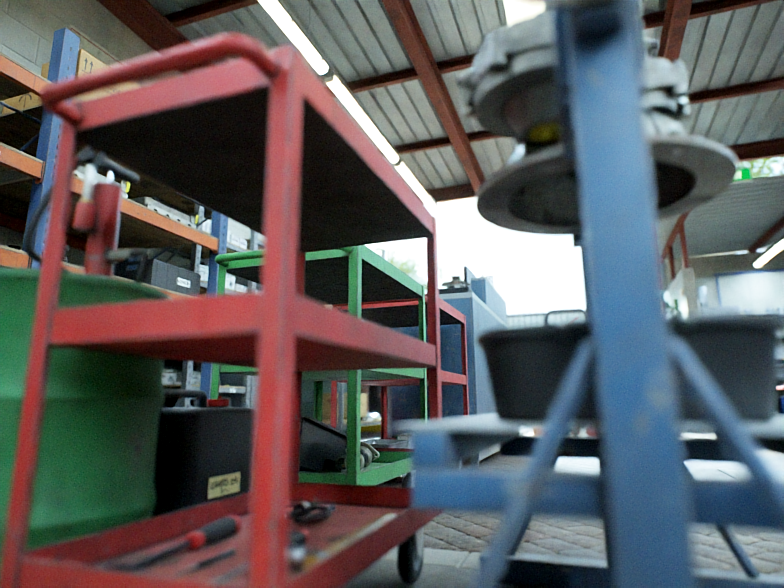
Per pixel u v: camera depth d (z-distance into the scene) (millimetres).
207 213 4385
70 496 803
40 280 757
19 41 3162
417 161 6741
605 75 517
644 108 799
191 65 658
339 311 759
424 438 558
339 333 753
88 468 827
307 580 619
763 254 8142
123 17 3859
